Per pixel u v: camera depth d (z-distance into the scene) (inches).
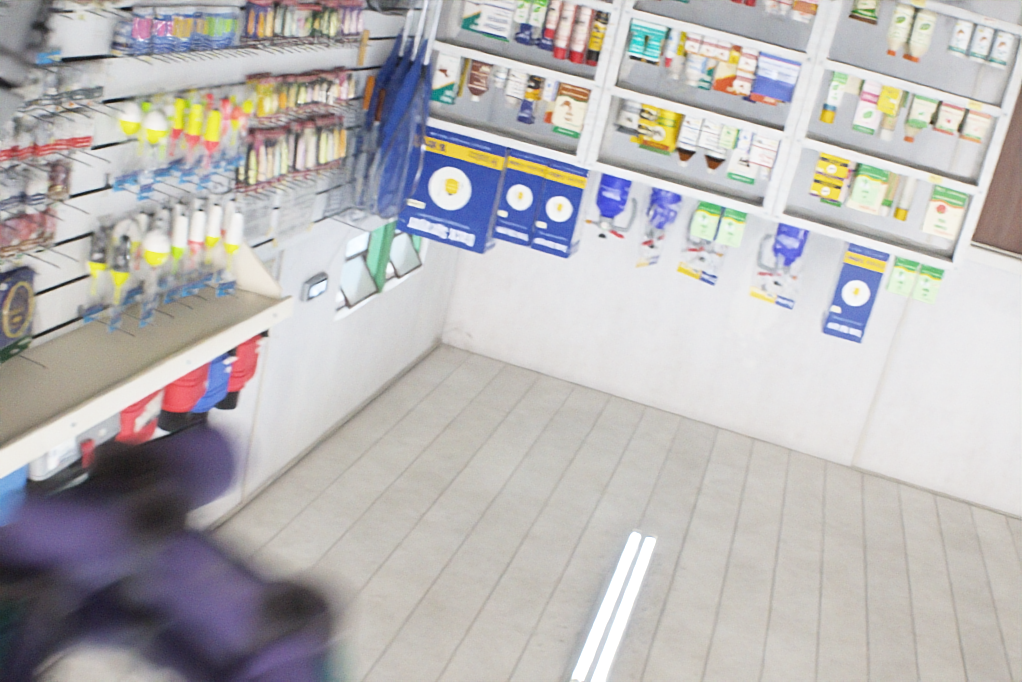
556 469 213.34
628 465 222.29
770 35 228.58
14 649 5.22
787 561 198.74
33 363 105.66
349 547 171.25
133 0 107.82
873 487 239.45
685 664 161.60
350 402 212.68
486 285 257.14
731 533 204.33
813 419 246.98
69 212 108.43
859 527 218.78
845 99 228.26
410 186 195.38
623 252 247.68
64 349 110.17
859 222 233.91
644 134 183.43
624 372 254.62
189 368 115.85
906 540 217.81
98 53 105.08
